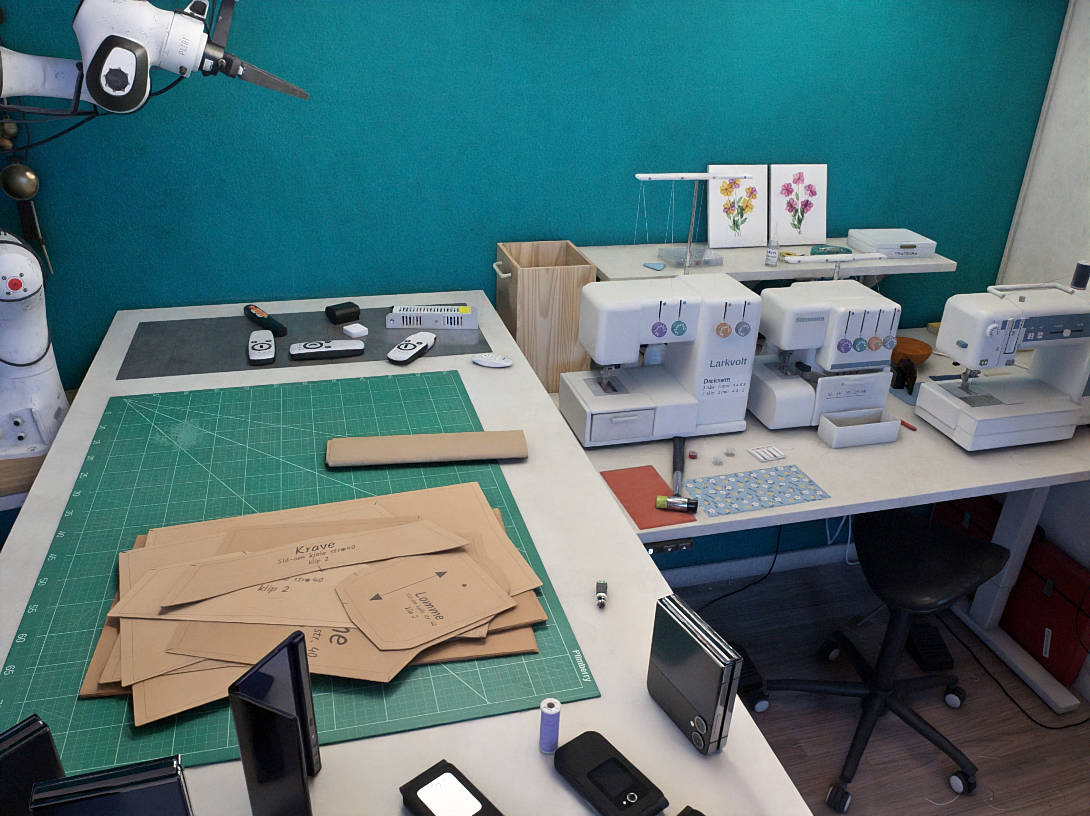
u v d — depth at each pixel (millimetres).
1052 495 2343
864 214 2242
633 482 1610
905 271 2054
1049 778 2023
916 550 1849
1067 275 2230
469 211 1957
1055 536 2344
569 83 1887
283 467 1241
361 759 784
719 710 768
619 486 1595
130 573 984
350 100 1782
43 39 1581
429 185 1906
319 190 1847
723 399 1753
